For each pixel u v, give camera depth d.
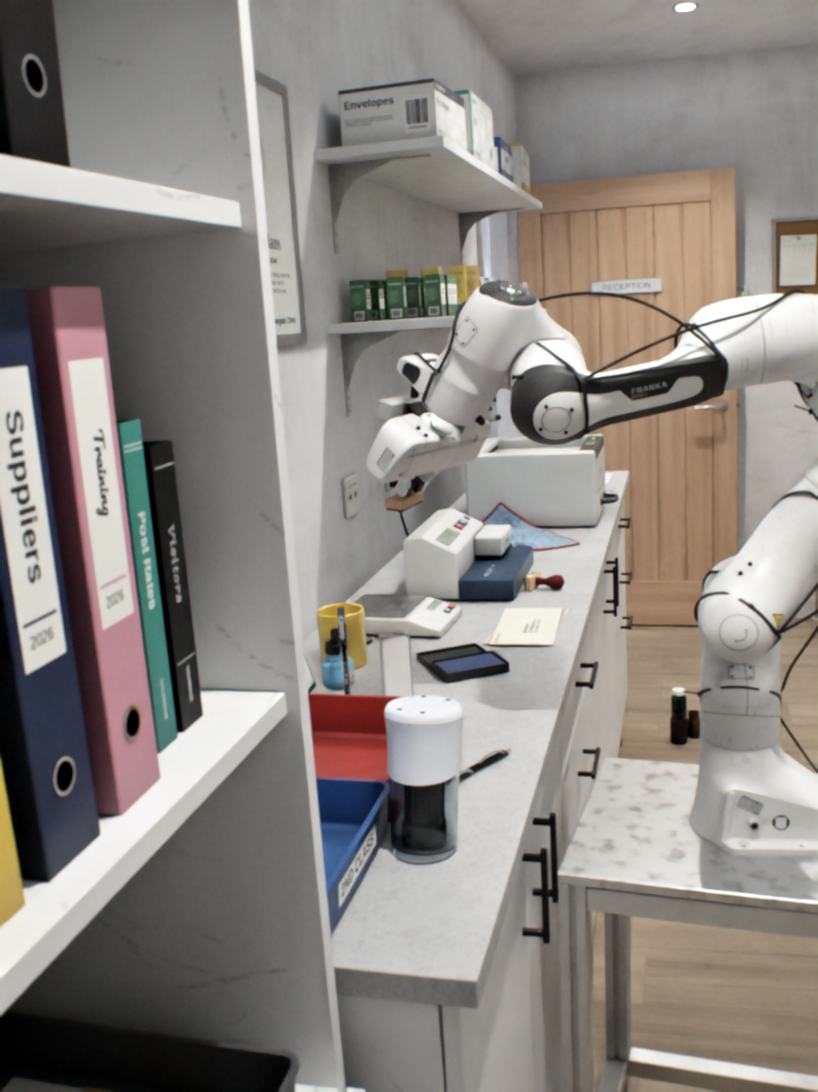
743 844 1.439
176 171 0.755
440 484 3.069
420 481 1.439
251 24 1.727
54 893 0.546
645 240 4.413
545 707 1.513
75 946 0.944
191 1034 0.933
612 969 1.813
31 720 0.545
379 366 2.459
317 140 2.046
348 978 0.934
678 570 4.695
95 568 0.606
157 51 0.738
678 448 4.574
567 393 1.207
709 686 1.452
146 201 0.615
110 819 0.628
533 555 2.334
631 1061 1.845
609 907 1.403
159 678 0.722
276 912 0.879
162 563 0.729
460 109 2.196
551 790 1.575
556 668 1.672
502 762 1.339
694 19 3.759
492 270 4.644
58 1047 0.928
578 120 4.520
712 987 2.238
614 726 3.020
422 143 1.974
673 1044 2.071
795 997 2.182
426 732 1.077
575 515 2.689
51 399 0.578
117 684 0.629
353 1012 0.954
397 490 1.425
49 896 0.544
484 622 1.944
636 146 4.486
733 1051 2.036
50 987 0.963
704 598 1.388
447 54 3.216
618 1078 1.802
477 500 2.745
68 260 0.792
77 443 0.589
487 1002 1.058
